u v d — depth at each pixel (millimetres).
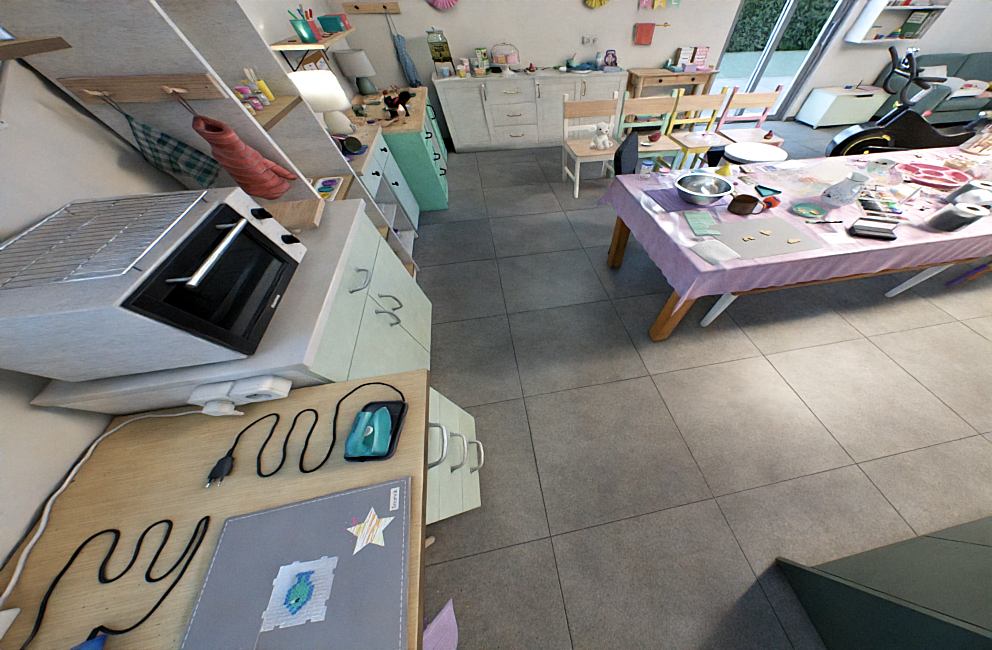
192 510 557
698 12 2991
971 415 1375
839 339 1664
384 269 1199
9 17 613
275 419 672
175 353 556
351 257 967
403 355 1185
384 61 2871
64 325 445
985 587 649
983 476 1206
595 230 2381
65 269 485
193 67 725
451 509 792
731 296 1423
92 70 699
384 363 1018
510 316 1773
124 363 554
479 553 1043
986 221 1242
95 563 506
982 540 851
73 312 427
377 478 593
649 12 2921
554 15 2812
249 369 615
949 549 841
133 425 662
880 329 1712
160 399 654
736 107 2598
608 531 1084
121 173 809
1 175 609
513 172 3091
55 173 686
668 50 3225
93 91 692
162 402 668
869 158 1556
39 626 456
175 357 567
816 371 1528
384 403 692
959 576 707
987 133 1637
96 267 488
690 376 1507
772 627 924
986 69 3836
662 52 3230
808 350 1614
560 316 1774
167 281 490
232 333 581
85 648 427
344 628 449
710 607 953
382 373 989
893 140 2626
